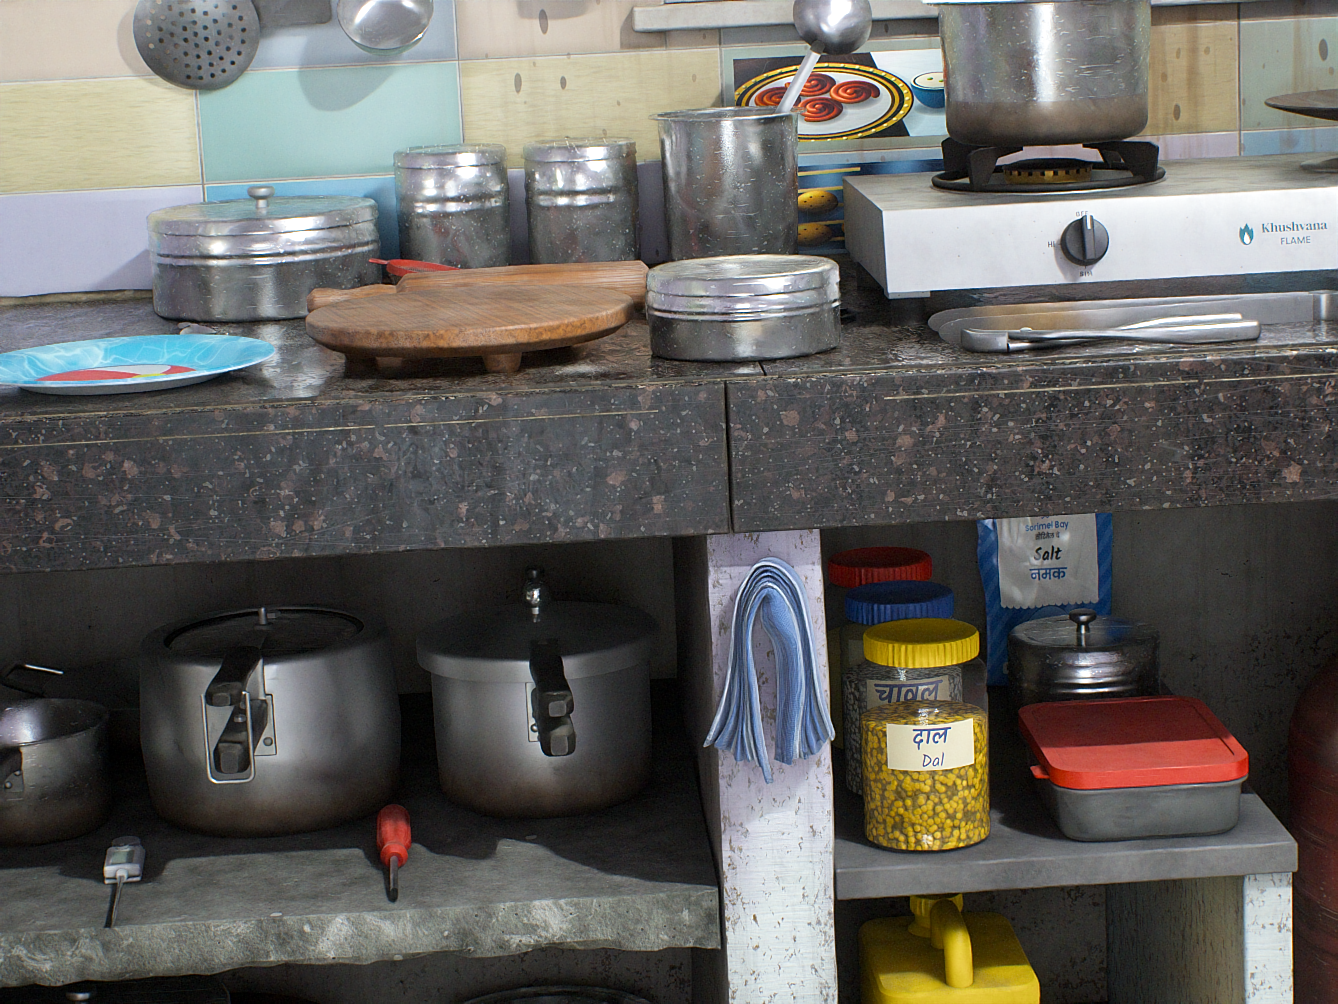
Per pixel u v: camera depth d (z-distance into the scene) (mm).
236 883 2359
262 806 2451
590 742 2468
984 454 2211
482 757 2473
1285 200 2389
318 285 2609
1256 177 2486
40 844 2476
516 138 2795
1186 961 2591
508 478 2196
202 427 2177
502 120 2791
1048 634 2652
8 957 2270
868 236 2482
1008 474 2215
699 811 2487
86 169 2779
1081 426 2211
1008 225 2379
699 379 2205
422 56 2777
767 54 2792
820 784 2275
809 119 2805
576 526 2205
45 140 2772
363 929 2277
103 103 2769
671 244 2684
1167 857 2336
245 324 2589
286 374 2301
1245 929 2363
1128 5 2439
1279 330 2285
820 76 2798
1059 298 2513
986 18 2435
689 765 2619
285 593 2877
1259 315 2317
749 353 2250
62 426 2171
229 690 2267
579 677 2443
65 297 2797
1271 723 2954
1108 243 2366
